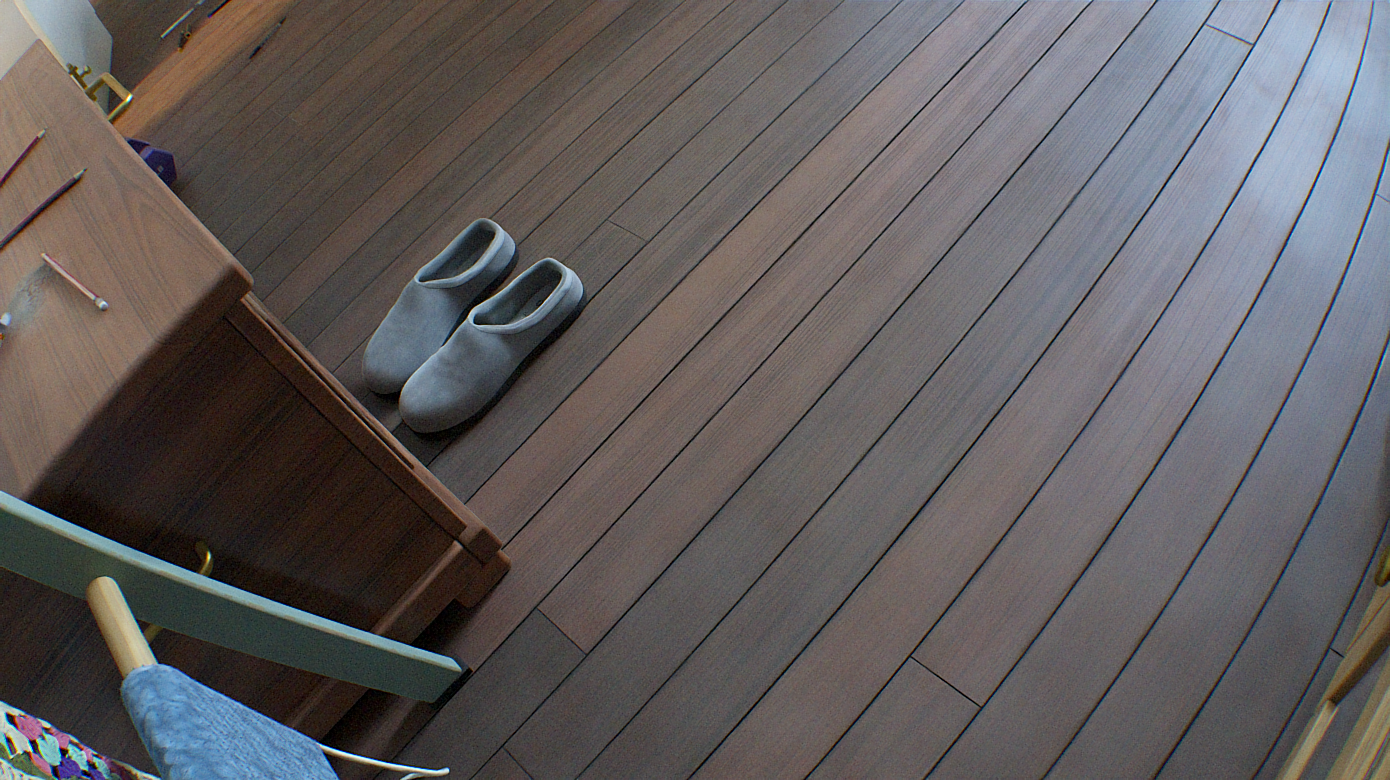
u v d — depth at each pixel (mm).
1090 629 828
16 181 931
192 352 677
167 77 2104
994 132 1183
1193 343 943
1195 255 997
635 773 888
